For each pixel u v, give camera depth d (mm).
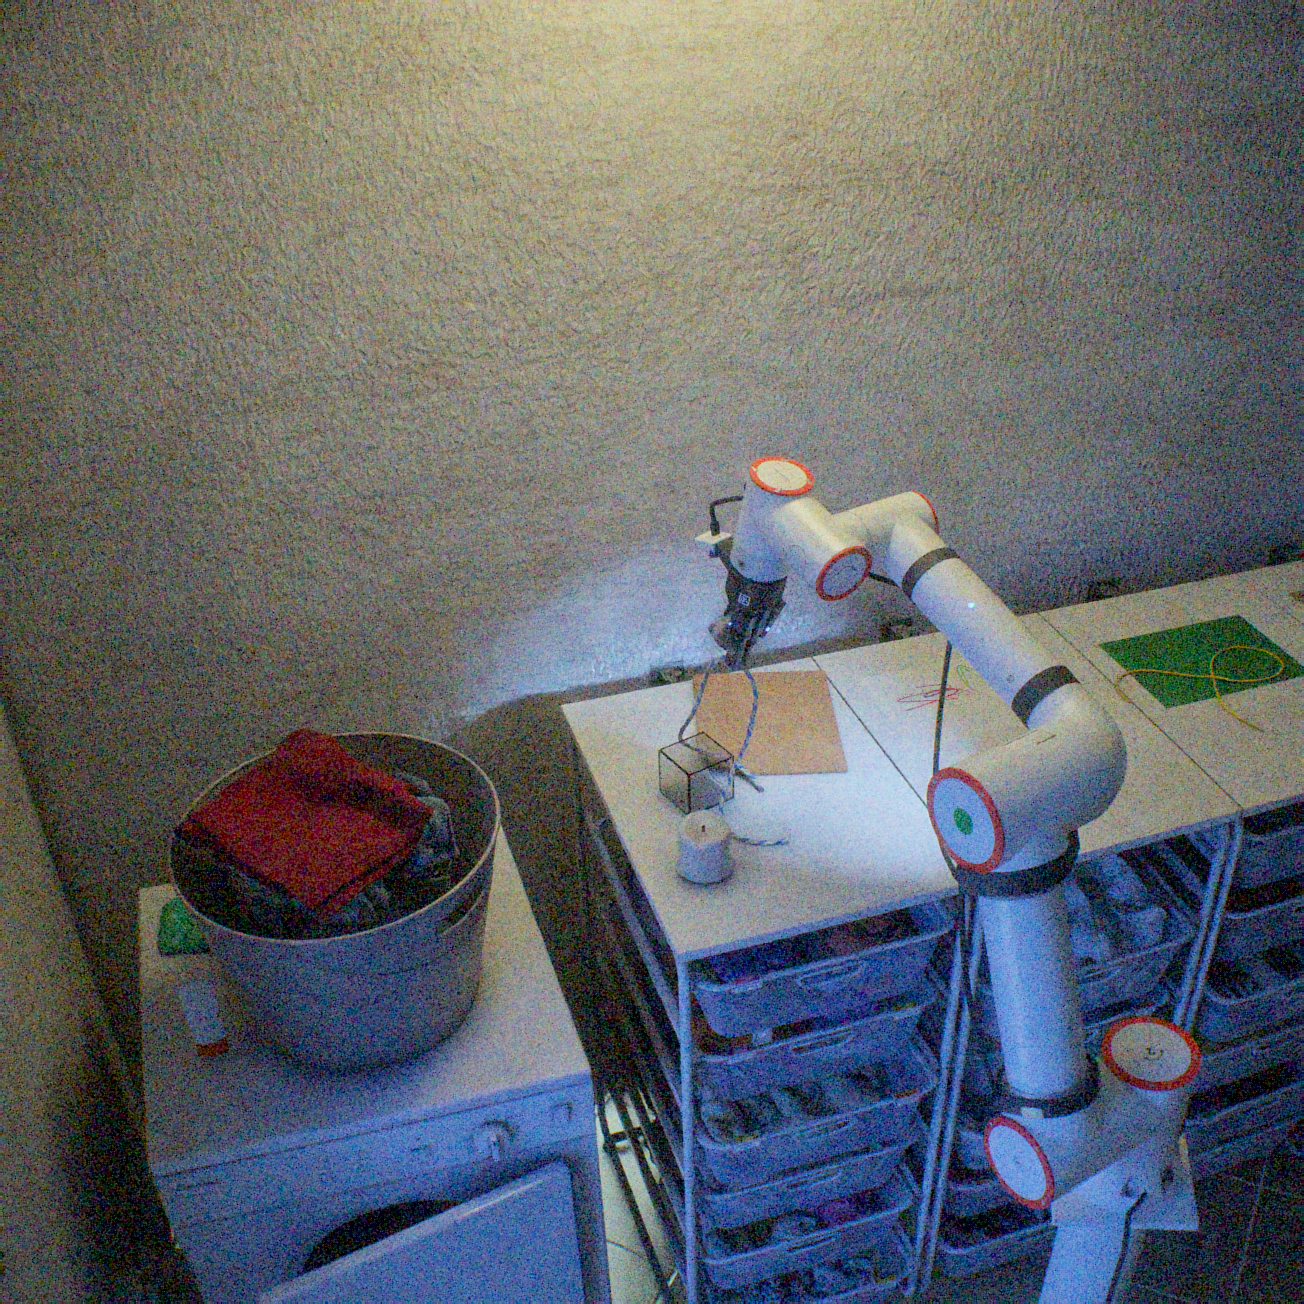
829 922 1880
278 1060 1930
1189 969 2197
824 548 1681
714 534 1894
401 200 1969
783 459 1782
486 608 2335
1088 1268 1763
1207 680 2318
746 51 2002
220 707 2280
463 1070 1910
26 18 1700
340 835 1798
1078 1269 1775
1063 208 2275
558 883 2669
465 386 2136
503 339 2116
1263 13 2196
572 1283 2088
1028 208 2257
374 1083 1893
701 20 1961
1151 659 2379
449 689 2390
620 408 2228
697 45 1977
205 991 1884
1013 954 1492
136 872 2387
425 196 1976
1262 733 2185
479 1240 1924
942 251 2252
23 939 1982
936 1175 2333
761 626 1915
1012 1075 1548
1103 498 2596
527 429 2200
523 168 1997
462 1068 1914
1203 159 2303
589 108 1980
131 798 2313
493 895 2216
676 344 2202
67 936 2307
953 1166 2469
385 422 2127
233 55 1804
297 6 1797
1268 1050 2382
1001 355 2381
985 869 1458
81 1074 2171
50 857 2304
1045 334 2385
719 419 2288
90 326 1924
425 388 2119
